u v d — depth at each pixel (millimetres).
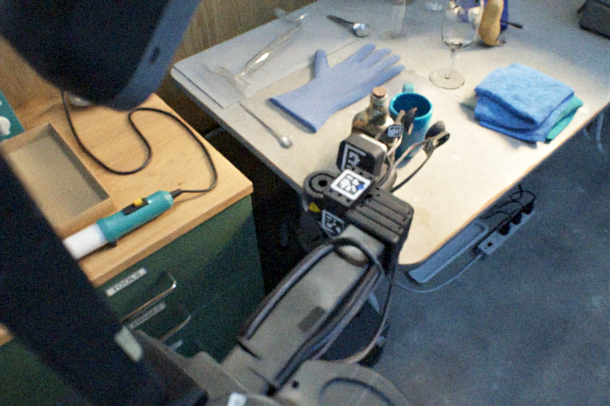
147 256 791
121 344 255
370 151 563
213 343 1139
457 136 971
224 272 982
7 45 922
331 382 375
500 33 1165
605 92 1063
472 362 1431
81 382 244
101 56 229
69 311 211
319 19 1255
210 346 1138
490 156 934
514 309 1542
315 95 1037
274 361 383
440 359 1437
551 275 1623
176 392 329
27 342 202
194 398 326
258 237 1725
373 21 1255
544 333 1490
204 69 1114
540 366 1423
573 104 976
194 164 887
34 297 191
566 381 1395
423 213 844
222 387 350
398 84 1082
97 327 232
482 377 1403
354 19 1261
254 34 1209
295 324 403
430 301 1561
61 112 983
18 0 223
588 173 1926
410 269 787
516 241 1713
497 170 910
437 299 1566
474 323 1511
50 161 888
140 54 246
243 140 971
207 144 922
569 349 1457
